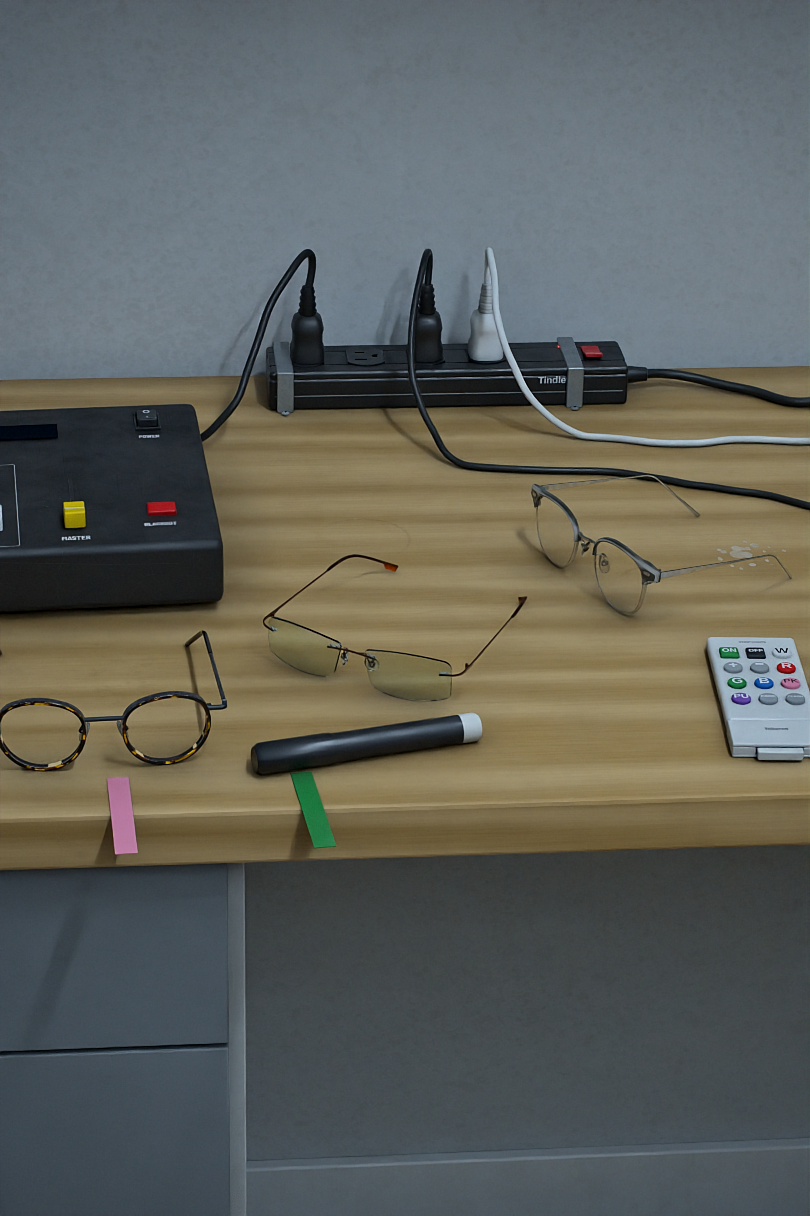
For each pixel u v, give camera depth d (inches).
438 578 73.14
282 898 93.89
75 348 84.48
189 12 80.22
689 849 94.45
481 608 71.72
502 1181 99.34
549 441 80.80
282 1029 96.26
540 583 73.00
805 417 82.65
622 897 95.07
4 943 64.93
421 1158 98.84
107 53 80.54
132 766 64.58
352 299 84.56
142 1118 67.50
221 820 63.05
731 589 72.92
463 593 72.43
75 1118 67.33
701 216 84.36
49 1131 67.43
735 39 82.00
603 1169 99.50
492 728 66.42
